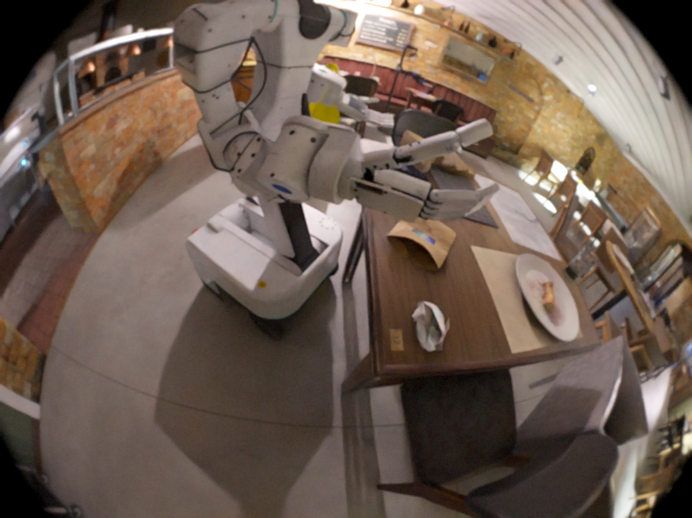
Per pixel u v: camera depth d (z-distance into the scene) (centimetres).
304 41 32.7
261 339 102.9
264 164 25.4
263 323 94.6
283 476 70.0
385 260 42.8
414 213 25.8
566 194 268.9
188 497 51.8
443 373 34.8
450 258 47.2
